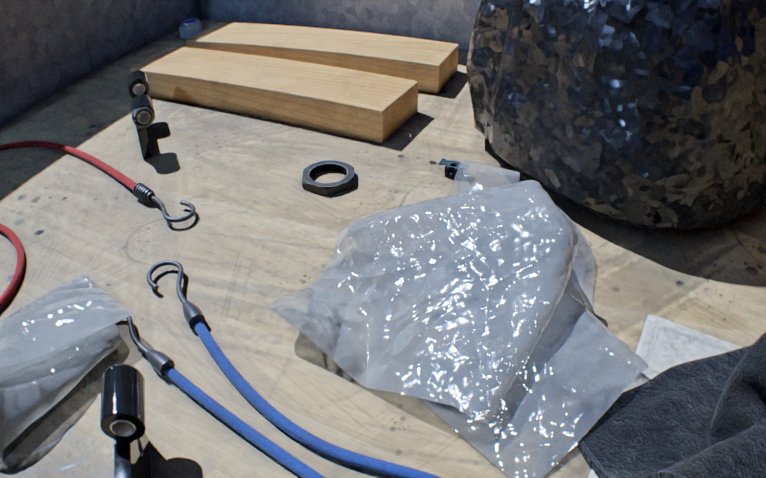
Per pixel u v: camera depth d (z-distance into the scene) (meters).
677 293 0.429
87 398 0.354
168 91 0.721
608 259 0.464
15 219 0.522
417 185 0.553
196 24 0.931
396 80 0.657
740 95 0.403
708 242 0.481
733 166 0.431
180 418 0.346
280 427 0.338
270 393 0.364
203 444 0.332
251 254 0.475
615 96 0.428
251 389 0.357
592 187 0.473
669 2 0.387
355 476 0.317
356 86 0.644
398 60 0.713
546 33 0.460
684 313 0.411
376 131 0.611
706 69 0.391
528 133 0.510
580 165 0.470
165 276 0.454
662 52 0.395
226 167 0.585
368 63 0.730
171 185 0.561
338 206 0.527
